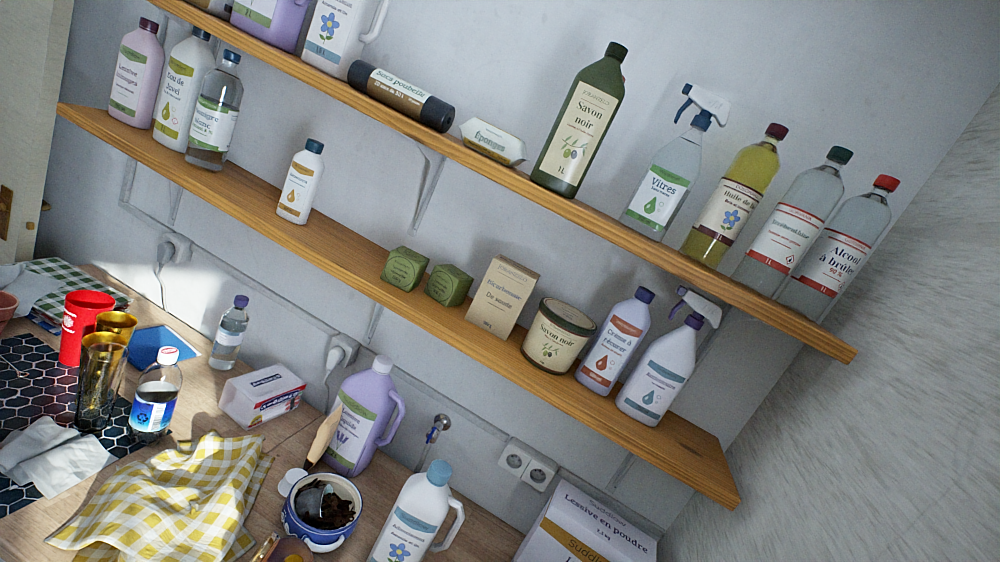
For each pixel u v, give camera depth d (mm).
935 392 581
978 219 668
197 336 1304
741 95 893
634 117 949
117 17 1235
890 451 599
